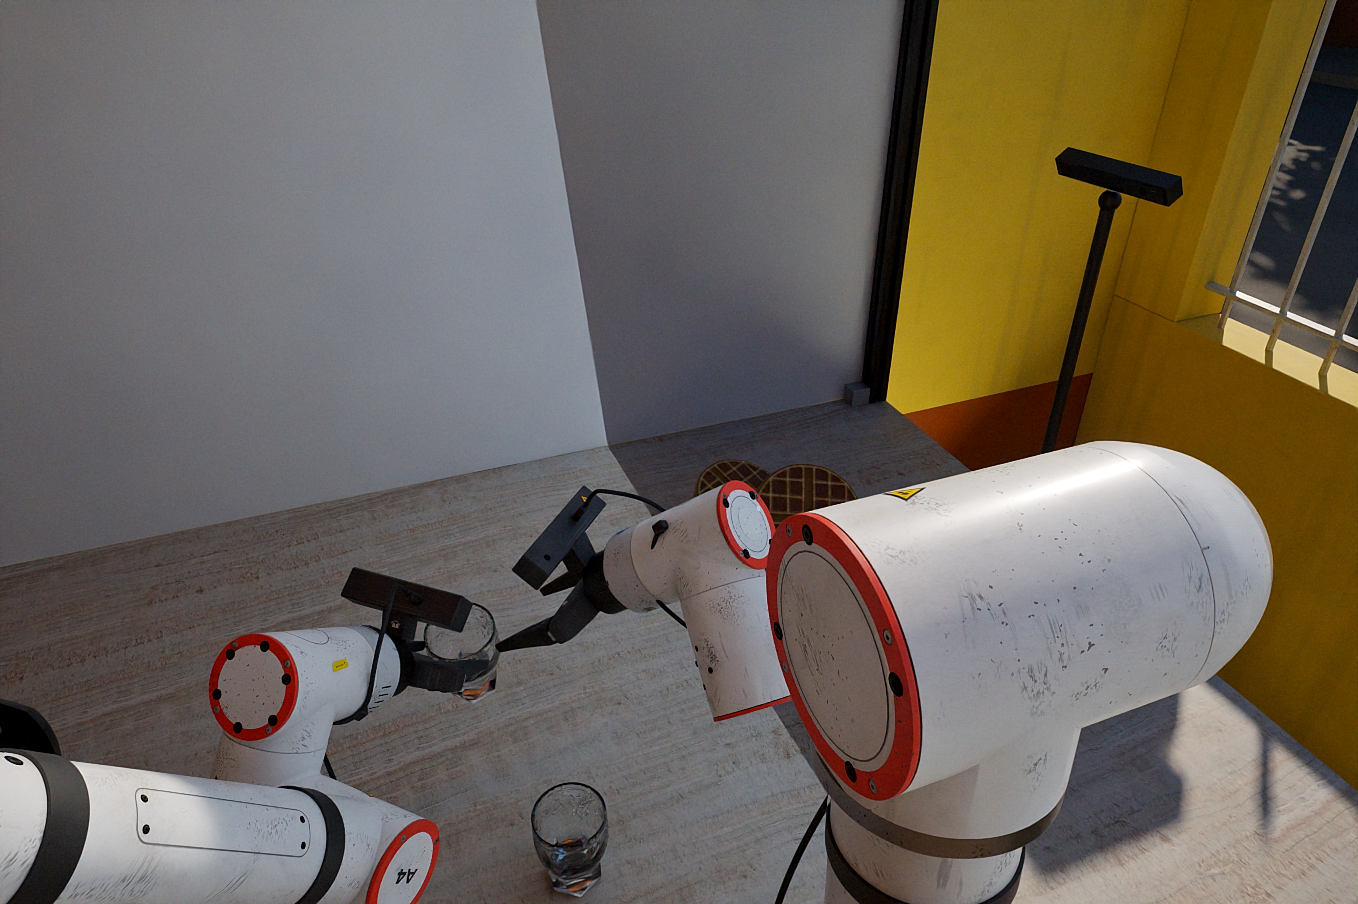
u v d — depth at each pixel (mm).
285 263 1326
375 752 1091
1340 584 1925
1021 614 326
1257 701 2178
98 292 1256
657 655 1228
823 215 1614
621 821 1009
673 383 1677
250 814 529
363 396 1471
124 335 1296
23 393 1286
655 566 773
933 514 348
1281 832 993
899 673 314
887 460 1645
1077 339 1251
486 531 1468
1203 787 1043
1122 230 2241
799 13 1417
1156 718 1130
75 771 429
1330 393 1872
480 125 1329
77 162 1172
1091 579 338
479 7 1251
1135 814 1013
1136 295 2269
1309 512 1958
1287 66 1910
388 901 651
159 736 1113
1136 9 1936
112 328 1285
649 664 1213
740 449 1680
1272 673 2124
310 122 1247
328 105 1244
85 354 1290
